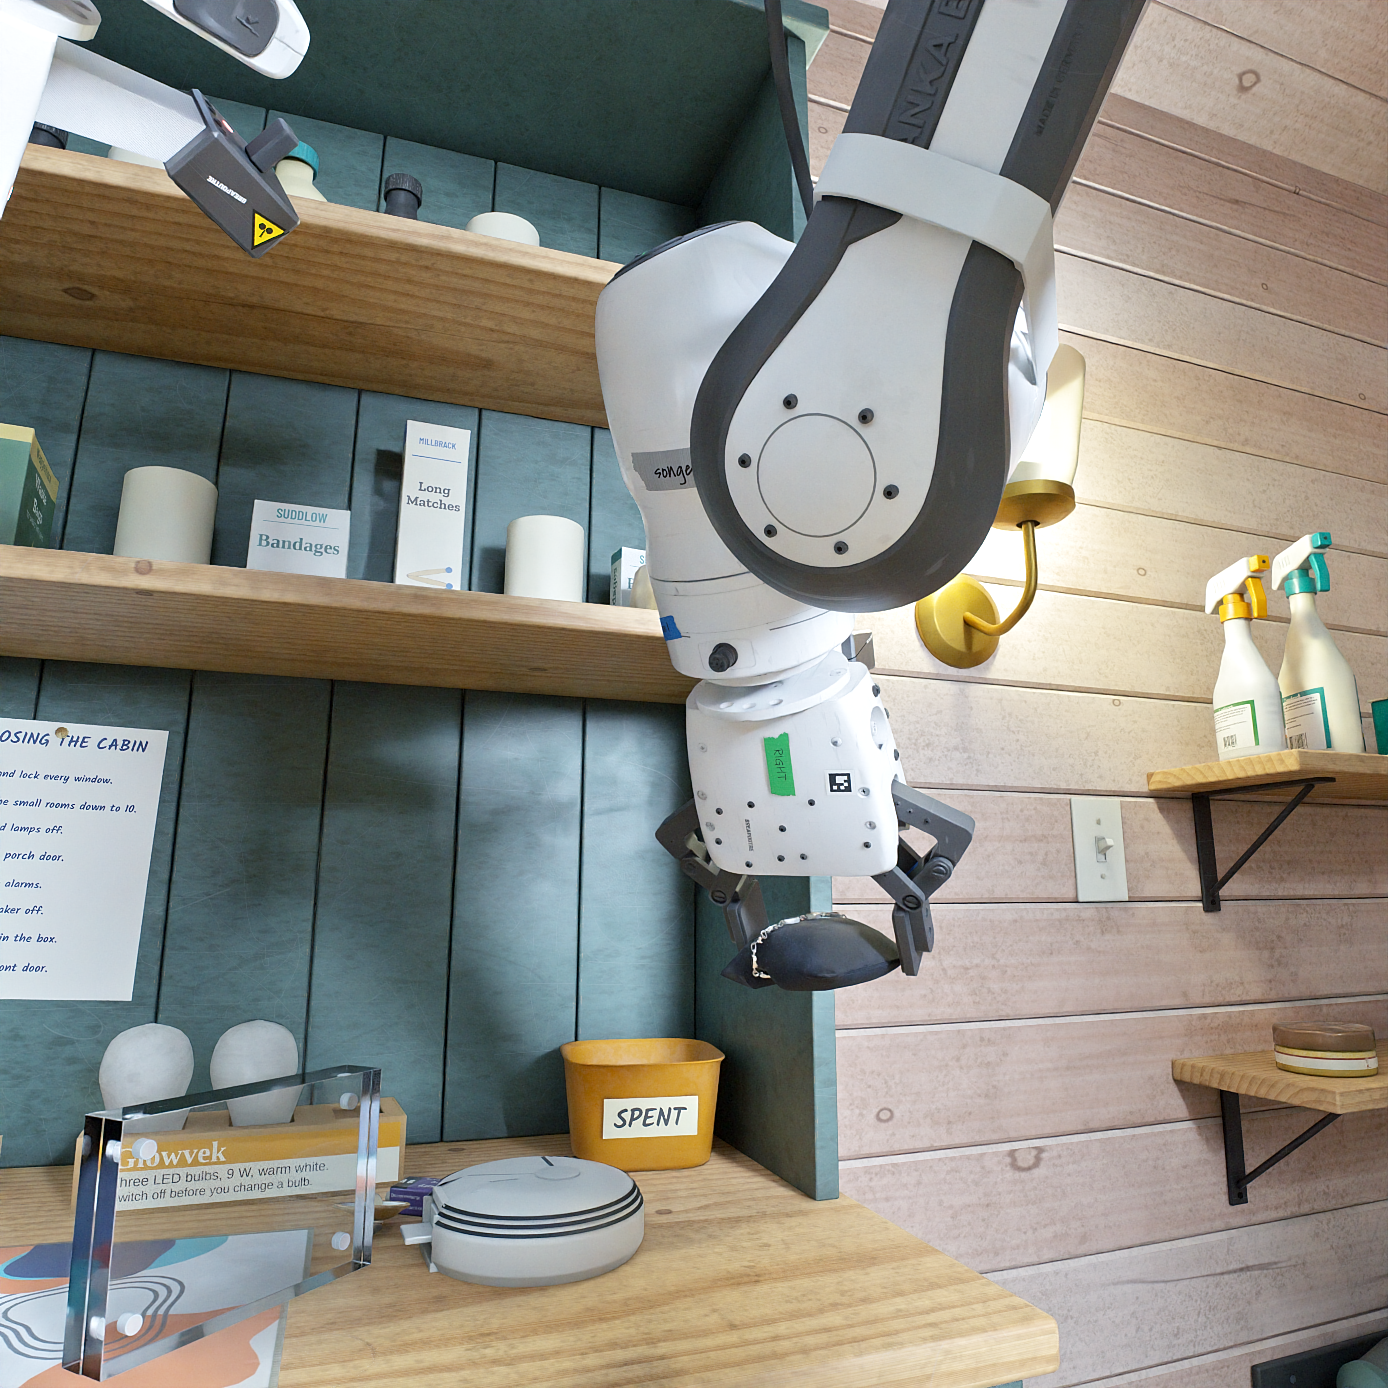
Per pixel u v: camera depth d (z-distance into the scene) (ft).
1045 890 3.395
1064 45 0.743
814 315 0.870
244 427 2.744
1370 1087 2.877
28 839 2.356
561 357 2.711
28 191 2.029
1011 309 0.836
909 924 1.566
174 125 1.026
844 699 1.411
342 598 2.003
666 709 3.006
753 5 2.631
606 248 3.276
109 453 2.606
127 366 2.667
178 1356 1.304
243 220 1.110
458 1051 2.599
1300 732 3.557
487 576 2.899
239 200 1.092
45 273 2.308
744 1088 2.469
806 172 1.100
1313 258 4.730
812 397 0.874
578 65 2.827
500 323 2.546
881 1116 3.015
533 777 2.822
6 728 2.389
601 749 2.909
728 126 3.062
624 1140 2.278
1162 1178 3.319
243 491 2.707
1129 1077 3.357
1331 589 4.244
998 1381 1.421
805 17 2.683
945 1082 3.113
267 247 1.146
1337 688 3.443
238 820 2.532
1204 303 4.349
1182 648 3.856
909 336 0.842
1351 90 4.598
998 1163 3.118
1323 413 4.484
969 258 0.812
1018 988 3.277
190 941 2.435
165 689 2.535
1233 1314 3.306
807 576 0.955
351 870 2.602
